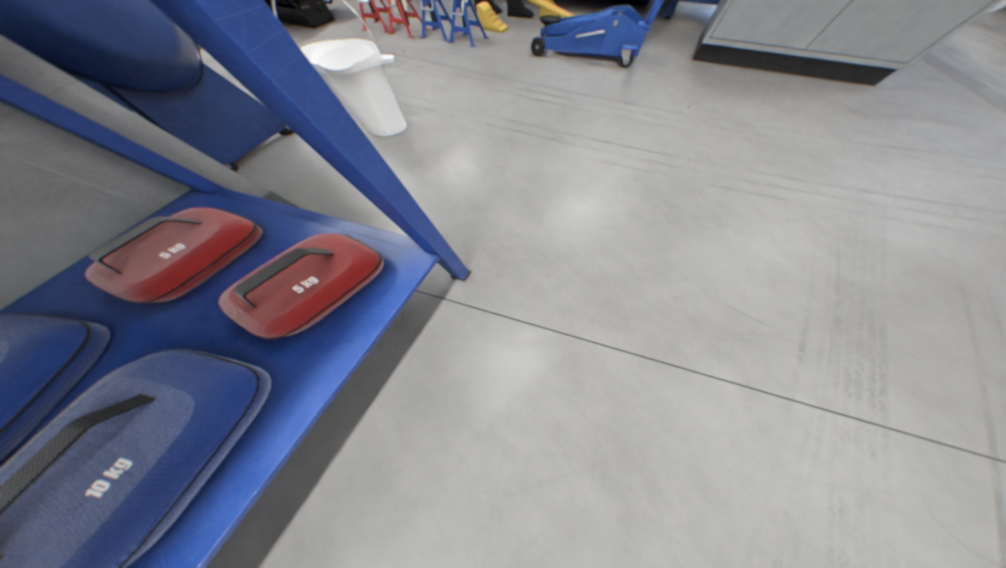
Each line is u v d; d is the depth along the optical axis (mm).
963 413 496
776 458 457
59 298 386
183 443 255
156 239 383
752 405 498
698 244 685
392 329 562
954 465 456
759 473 446
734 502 427
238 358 347
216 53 132
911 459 459
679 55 1227
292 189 763
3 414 280
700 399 502
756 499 429
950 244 696
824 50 1033
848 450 465
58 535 219
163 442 252
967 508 427
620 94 1048
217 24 115
